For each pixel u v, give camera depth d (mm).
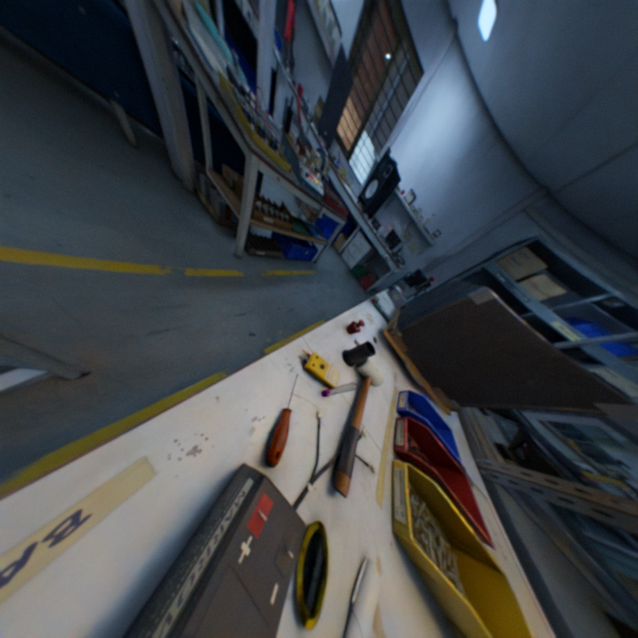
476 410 1016
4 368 626
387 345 727
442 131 2729
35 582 145
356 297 2888
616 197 2067
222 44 2289
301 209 2231
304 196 1312
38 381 572
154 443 180
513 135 2399
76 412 632
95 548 154
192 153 1369
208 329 967
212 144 1472
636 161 1838
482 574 342
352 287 3013
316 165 1740
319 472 259
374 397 462
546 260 2421
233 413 226
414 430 457
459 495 408
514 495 670
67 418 622
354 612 225
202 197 1443
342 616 224
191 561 145
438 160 2799
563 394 476
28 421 600
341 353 464
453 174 2754
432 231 3039
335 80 2809
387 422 442
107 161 1163
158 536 166
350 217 3745
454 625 295
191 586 127
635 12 1546
